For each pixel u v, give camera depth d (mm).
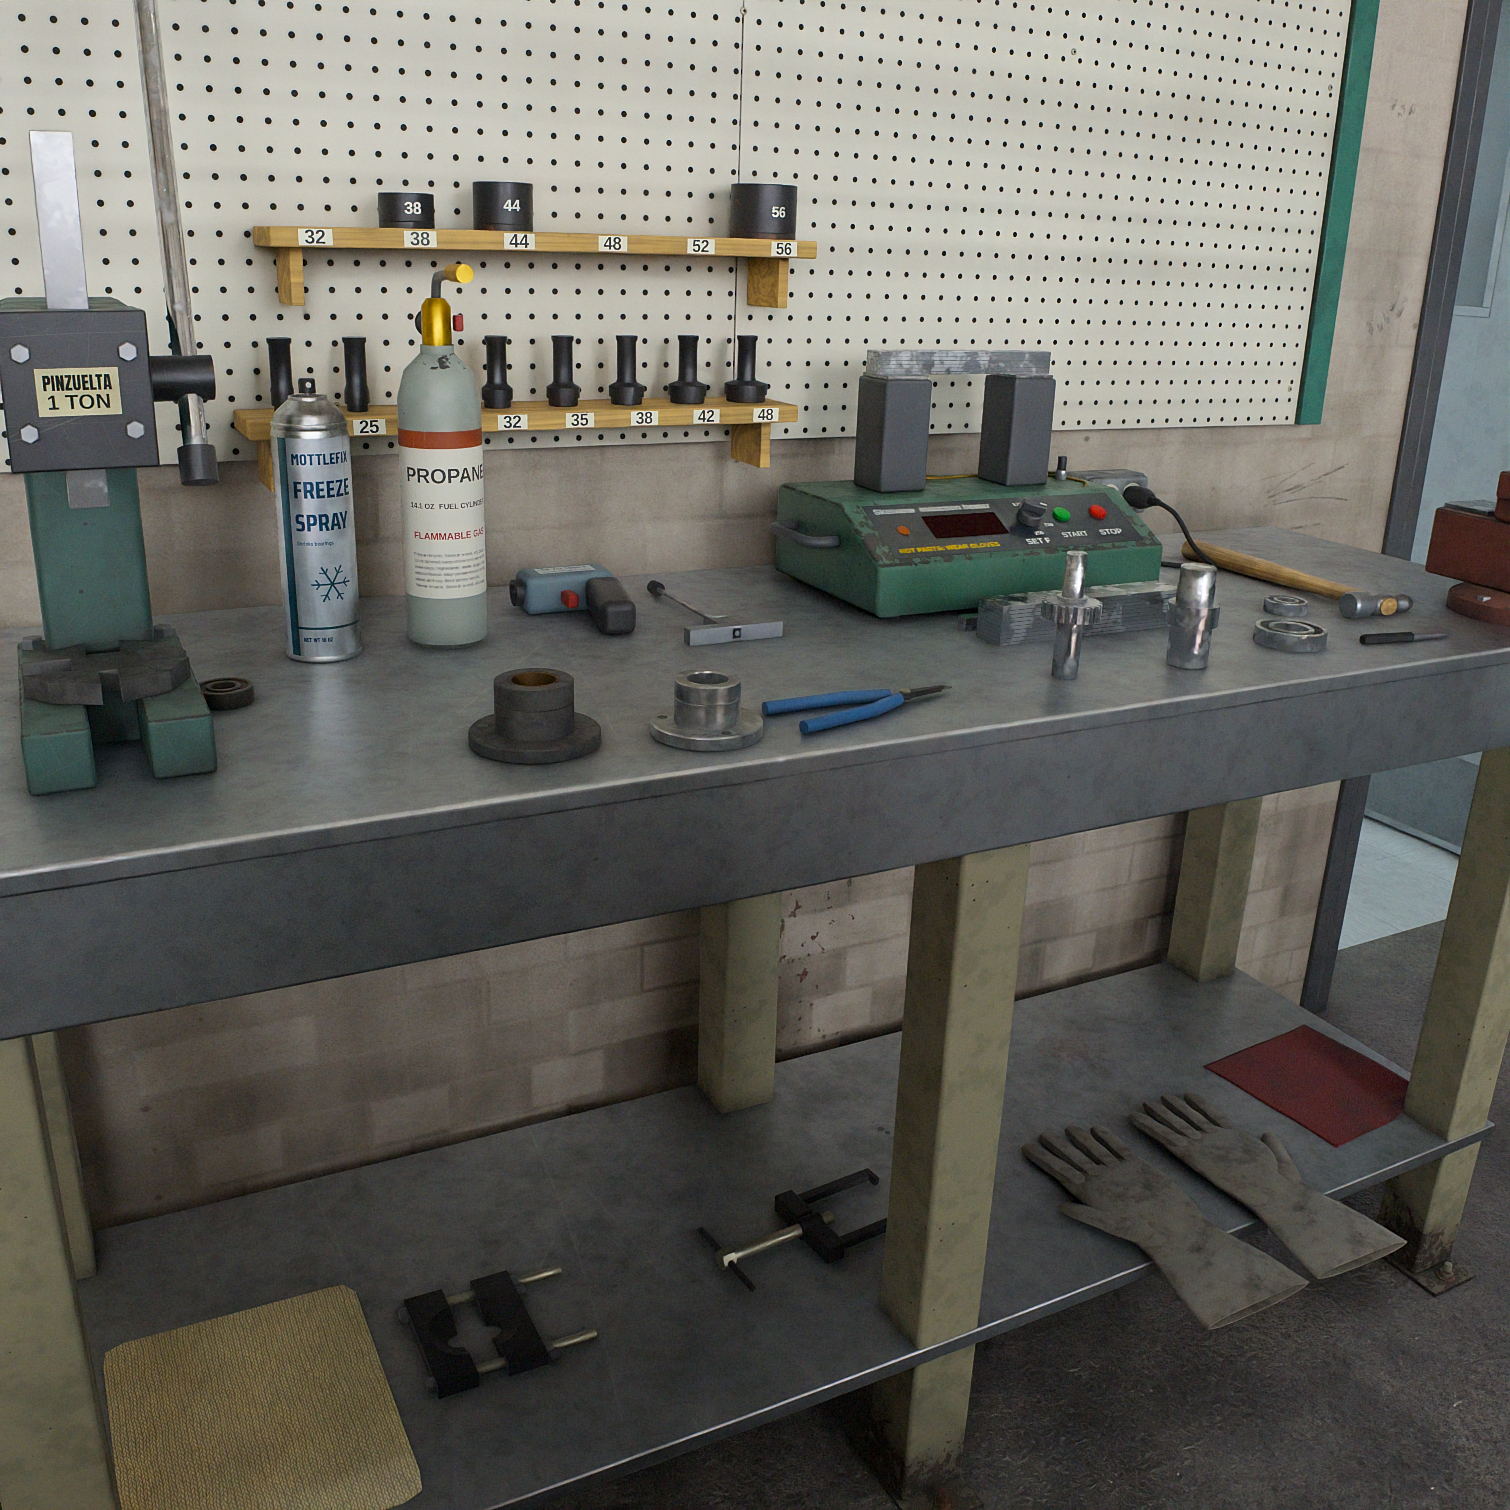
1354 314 2026
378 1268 1492
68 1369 984
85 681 980
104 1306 1416
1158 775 1257
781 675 1259
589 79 1404
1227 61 1755
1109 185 1731
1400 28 1901
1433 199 2030
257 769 1000
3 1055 894
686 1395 1342
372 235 1264
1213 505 2013
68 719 952
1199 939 2135
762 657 1311
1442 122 1991
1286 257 1900
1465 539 1589
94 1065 1511
